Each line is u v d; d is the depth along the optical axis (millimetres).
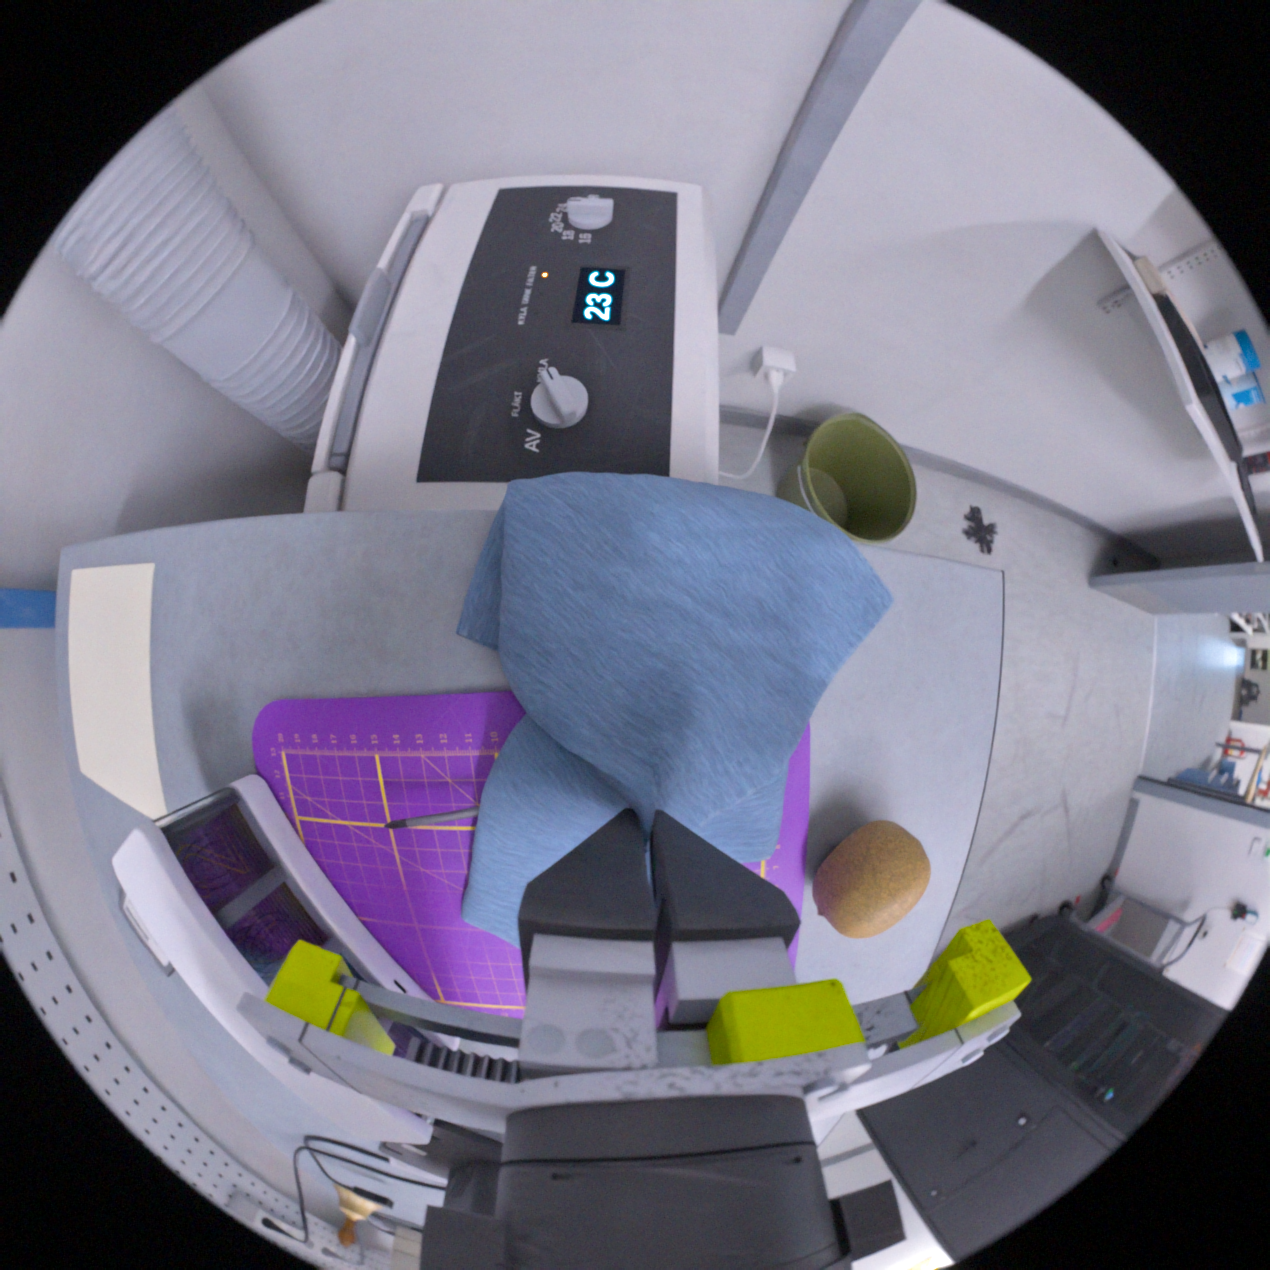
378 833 162
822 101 179
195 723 155
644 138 294
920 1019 64
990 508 1156
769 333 693
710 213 344
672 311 330
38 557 117
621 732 142
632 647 155
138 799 148
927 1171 445
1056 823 1213
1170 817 939
